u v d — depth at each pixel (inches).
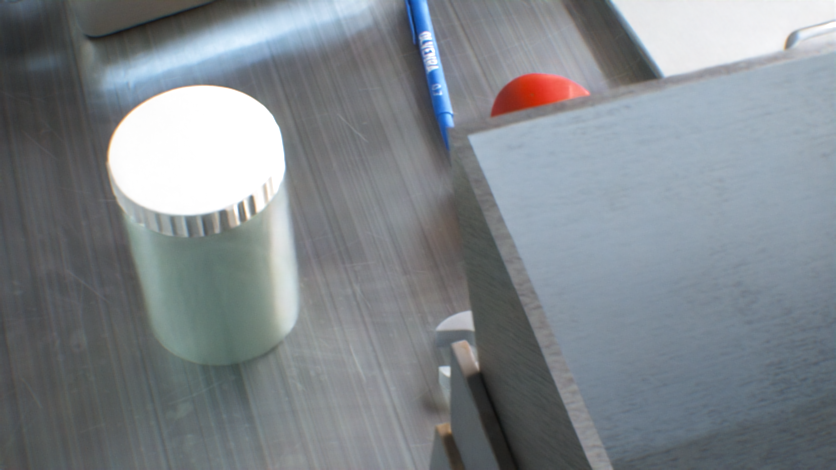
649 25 37.69
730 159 15.58
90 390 32.15
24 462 31.08
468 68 37.67
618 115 14.99
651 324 16.27
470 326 32.30
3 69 37.99
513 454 15.46
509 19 38.70
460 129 14.71
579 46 38.09
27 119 36.92
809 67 15.32
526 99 34.08
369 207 35.05
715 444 17.30
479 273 14.90
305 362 32.52
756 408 17.22
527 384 14.03
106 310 33.41
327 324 33.11
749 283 16.37
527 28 38.50
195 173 29.10
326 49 38.15
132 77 37.70
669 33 37.51
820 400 17.44
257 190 28.89
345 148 36.15
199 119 29.94
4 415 31.78
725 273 16.22
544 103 33.96
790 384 17.20
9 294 33.70
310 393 32.05
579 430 12.67
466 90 37.22
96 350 32.77
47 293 33.71
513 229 15.27
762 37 37.41
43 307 33.48
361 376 32.29
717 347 16.66
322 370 32.39
